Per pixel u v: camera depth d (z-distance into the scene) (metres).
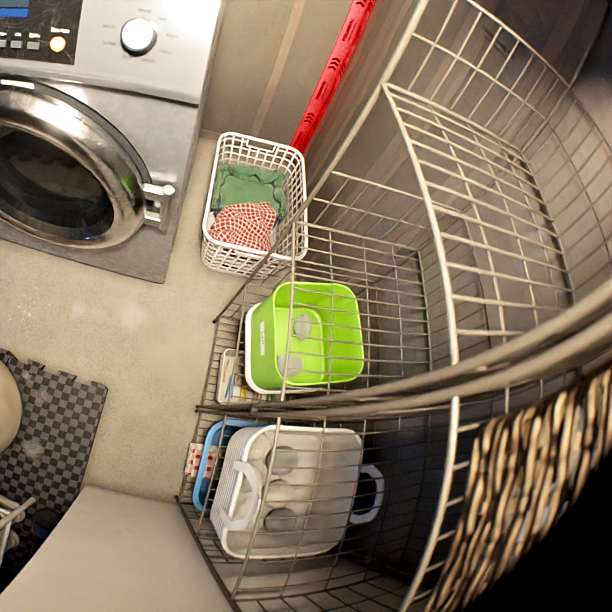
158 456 0.823
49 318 1.068
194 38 0.448
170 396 0.948
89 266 1.202
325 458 0.515
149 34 0.434
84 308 1.104
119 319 1.093
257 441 0.513
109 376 0.972
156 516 0.581
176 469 0.799
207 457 0.673
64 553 0.290
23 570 0.202
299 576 0.257
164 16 0.441
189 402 0.939
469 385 0.113
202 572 0.298
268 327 0.598
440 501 0.081
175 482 0.771
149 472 0.788
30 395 0.880
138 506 0.638
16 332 1.021
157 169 0.663
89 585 0.211
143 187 0.680
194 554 0.374
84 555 0.302
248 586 0.243
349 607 0.120
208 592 0.228
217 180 1.347
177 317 1.114
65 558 0.275
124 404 0.920
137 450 0.831
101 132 0.580
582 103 0.160
